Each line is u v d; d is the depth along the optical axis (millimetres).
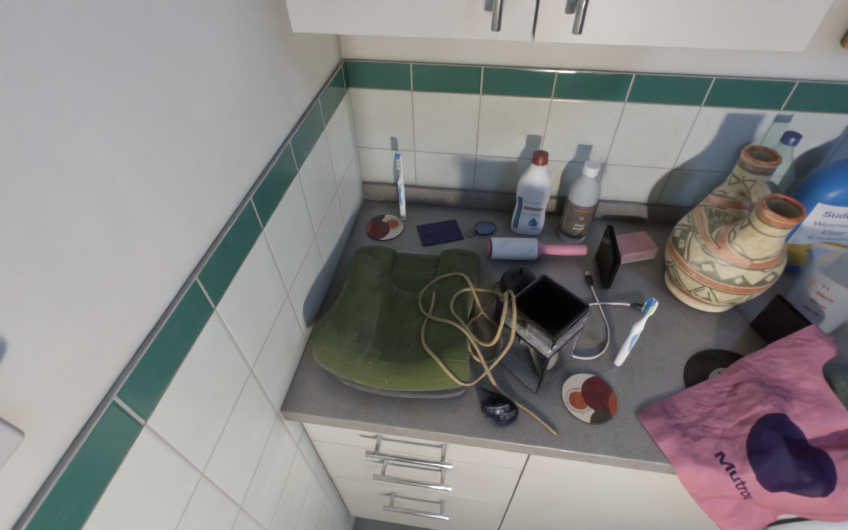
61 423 363
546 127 973
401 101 979
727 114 896
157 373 458
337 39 896
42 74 320
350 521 1386
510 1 525
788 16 496
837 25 767
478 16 542
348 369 746
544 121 964
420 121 1007
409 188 1131
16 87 304
